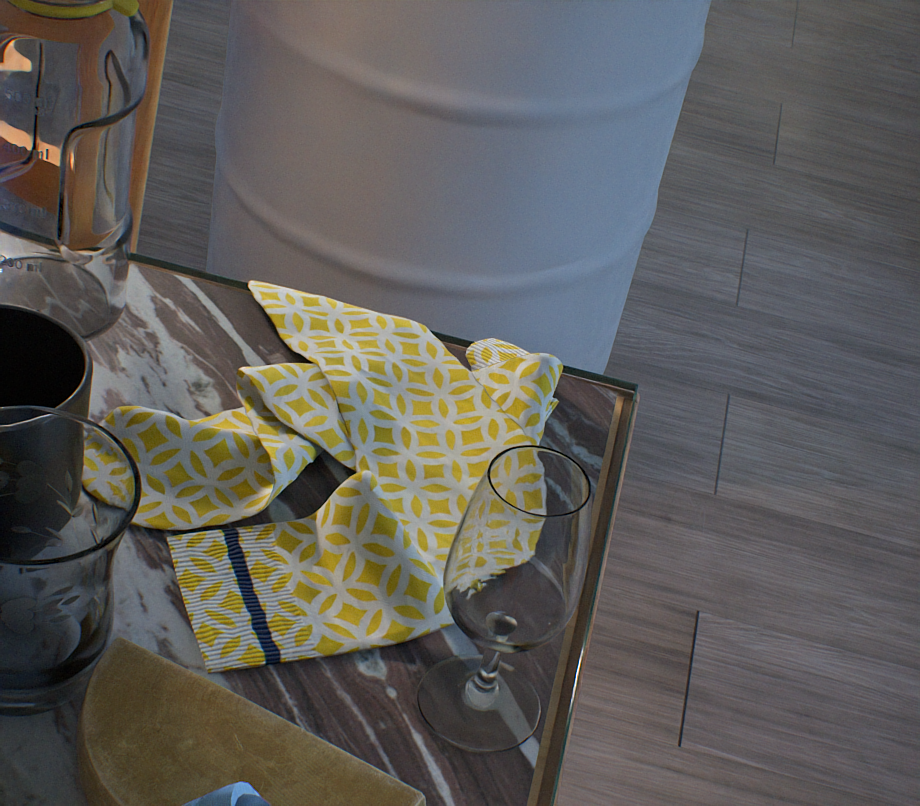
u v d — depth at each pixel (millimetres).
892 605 1903
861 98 2771
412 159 1680
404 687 735
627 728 1709
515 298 1797
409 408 863
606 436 881
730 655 1806
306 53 1664
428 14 1588
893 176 2603
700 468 2023
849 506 2016
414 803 654
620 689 1745
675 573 1884
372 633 751
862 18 2990
